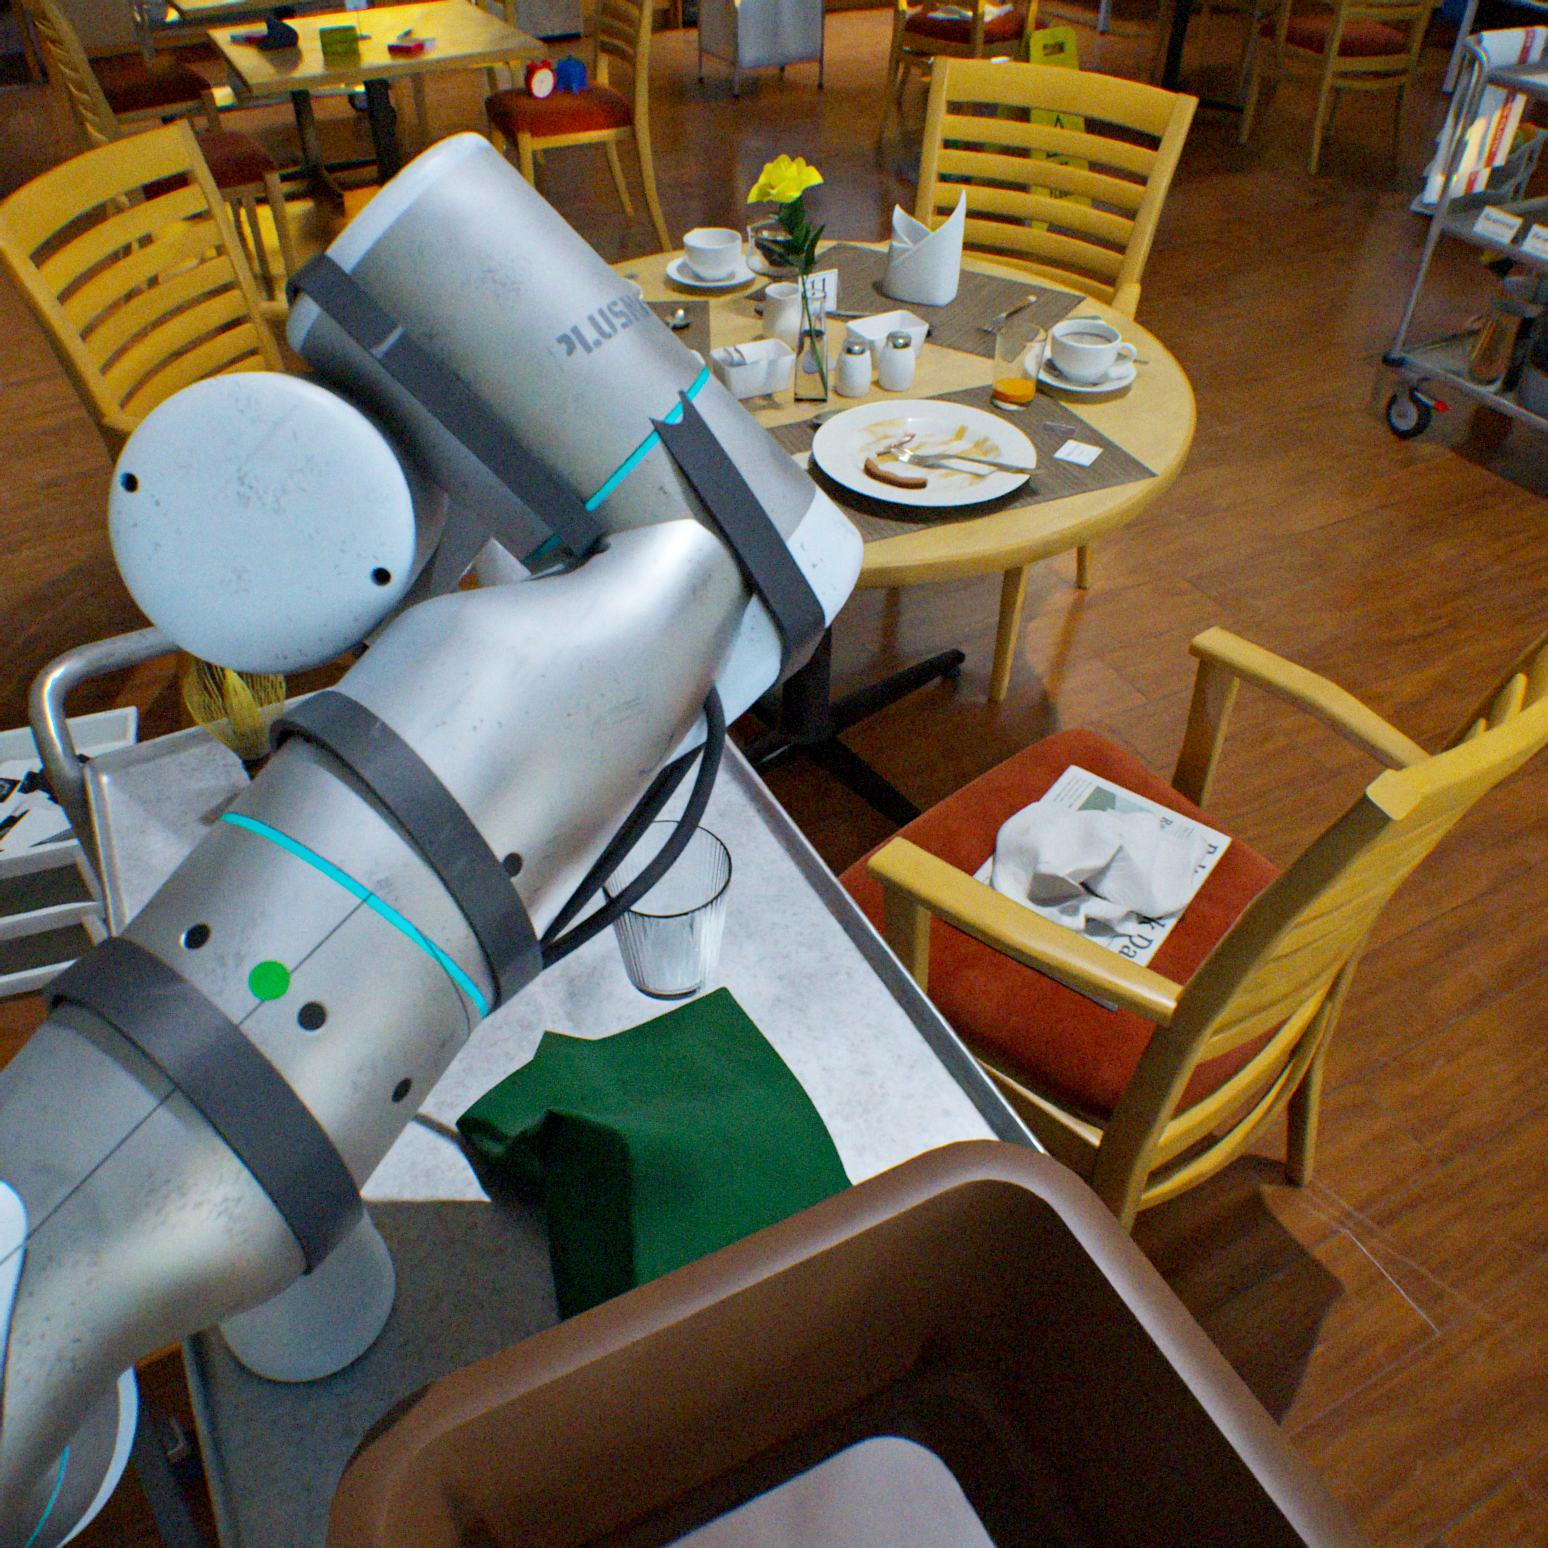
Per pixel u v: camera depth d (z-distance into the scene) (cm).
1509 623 253.9
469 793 37.1
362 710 37.6
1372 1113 168.0
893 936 120.2
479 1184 69.0
